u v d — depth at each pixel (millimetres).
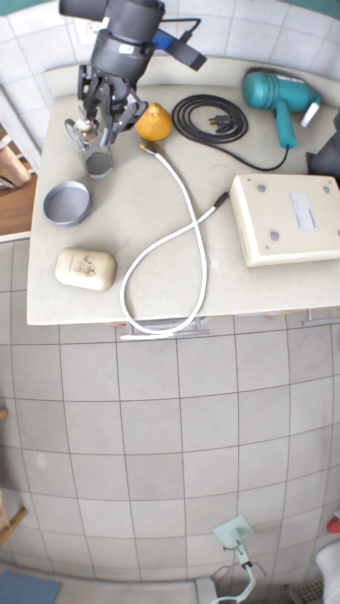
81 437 1210
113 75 232
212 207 413
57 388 1246
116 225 417
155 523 1133
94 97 293
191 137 444
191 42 361
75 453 1197
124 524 1131
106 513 1142
